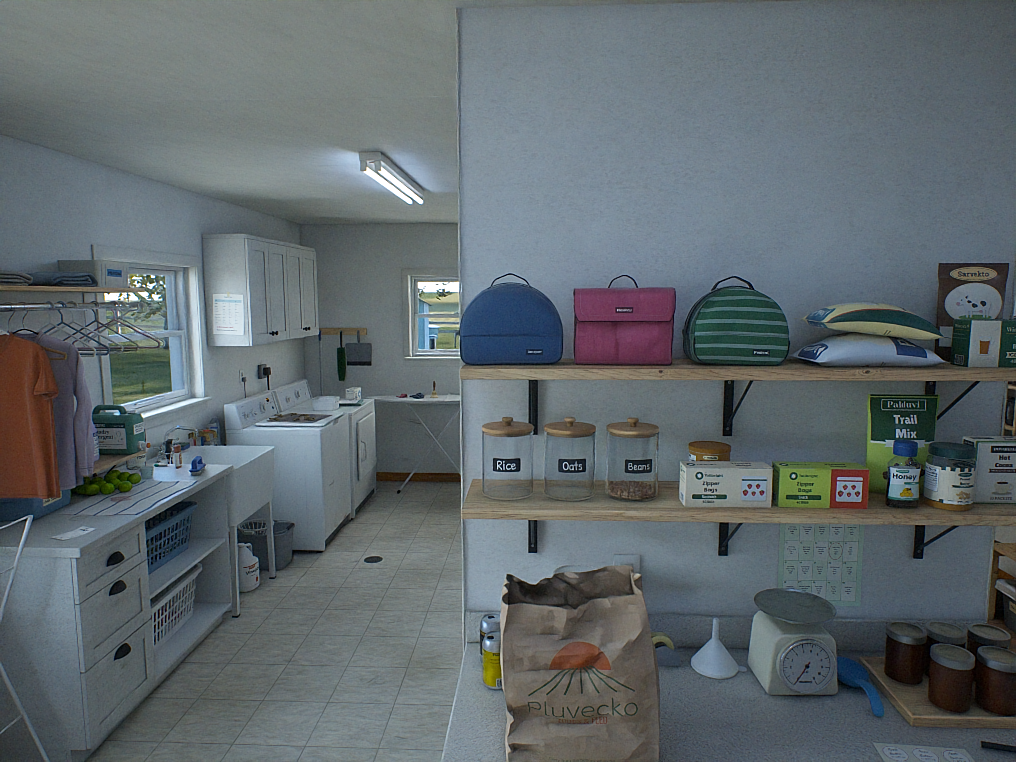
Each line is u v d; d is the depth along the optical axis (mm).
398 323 6619
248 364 5416
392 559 4775
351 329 6630
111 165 3624
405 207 5351
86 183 3479
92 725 2626
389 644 3607
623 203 1696
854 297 1697
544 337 1553
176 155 3372
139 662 2946
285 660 3450
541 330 1553
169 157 3420
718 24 1635
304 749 2771
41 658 2580
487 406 1774
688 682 1639
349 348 6587
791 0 1620
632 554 1800
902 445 1513
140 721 2957
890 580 1778
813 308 1705
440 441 6740
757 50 1638
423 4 1638
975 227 1663
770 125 1657
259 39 1857
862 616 1793
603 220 1703
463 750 1395
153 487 3310
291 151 3286
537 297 1554
